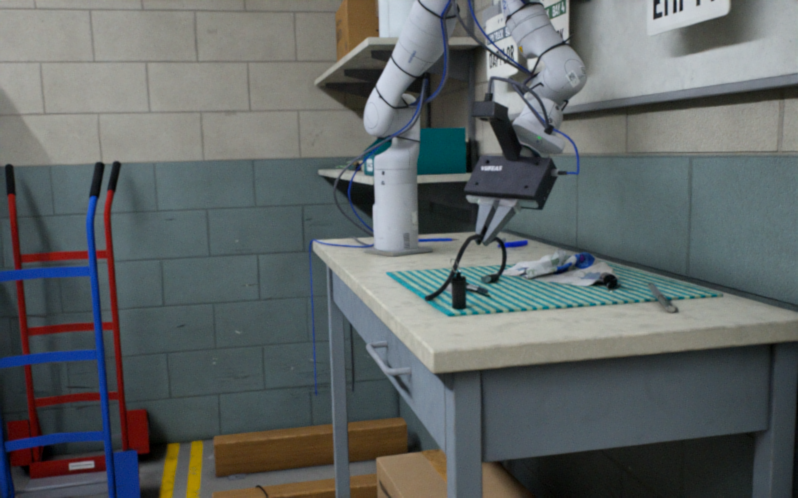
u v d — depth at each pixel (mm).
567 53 1311
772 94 1032
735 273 1128
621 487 1503
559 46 1315
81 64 3037
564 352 886
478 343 876
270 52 3183
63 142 3061
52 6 2988
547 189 1225
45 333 2939
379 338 1309
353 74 2642
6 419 3156
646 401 950
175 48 3103
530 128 1217
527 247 1704
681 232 1256
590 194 1561
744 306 1033
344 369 1971
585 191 1581
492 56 1866
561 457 1775
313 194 3299
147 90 3102
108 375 3218
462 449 897
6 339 3114
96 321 2521
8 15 2960
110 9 3033
